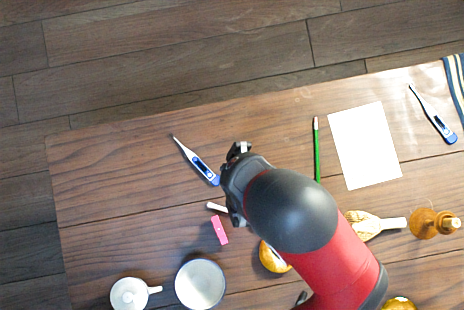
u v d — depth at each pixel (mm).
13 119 2102
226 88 2101
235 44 2115
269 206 800
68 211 1330
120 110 2099
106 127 1345
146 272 1316
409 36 2109
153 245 1321
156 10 2130
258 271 1313
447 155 1330
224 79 2104
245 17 2123
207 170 1325
